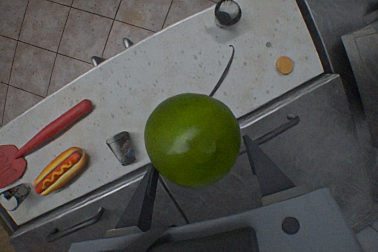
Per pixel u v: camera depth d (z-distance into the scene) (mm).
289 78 462
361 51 360
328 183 470
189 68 442
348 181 475
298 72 462
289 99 433
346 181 475
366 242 480
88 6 1198
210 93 451
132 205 136
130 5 1221
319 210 69
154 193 151
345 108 440
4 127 429
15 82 1235
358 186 481
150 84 441
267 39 444
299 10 438
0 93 1237
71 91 429
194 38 432
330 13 443
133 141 459
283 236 67
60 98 430
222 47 440
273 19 437
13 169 435
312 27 460
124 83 437
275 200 99
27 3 1155
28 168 450
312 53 456
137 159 467
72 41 1227
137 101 445
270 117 428
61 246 445
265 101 467
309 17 451
